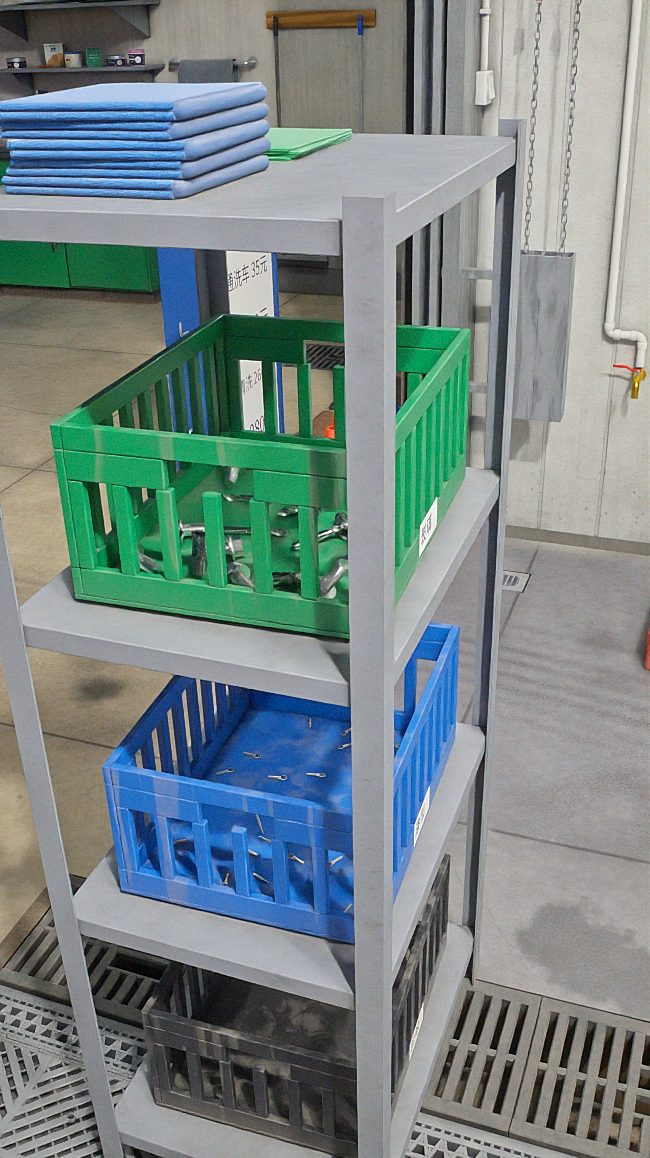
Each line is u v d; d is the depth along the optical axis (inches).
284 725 70.99
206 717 66.52
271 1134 64.88
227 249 37.24
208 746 66.96
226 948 55.28
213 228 37.05
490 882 90.28
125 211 37.99
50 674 119.52
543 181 123.90
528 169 117.11
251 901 55.76
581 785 100.84
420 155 48.63
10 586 47.61
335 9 231.90
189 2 241.60
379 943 49.93
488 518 64.35
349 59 235.73
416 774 58.58
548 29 116.47
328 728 70.59
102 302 261.98
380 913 49.01
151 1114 66.83
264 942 55.57
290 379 206.56
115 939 56.98
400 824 56.02
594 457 136.87
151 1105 67.39
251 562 52.20
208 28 242.87
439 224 122.00
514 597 131.82
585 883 89.84
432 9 114.61
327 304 254.42
